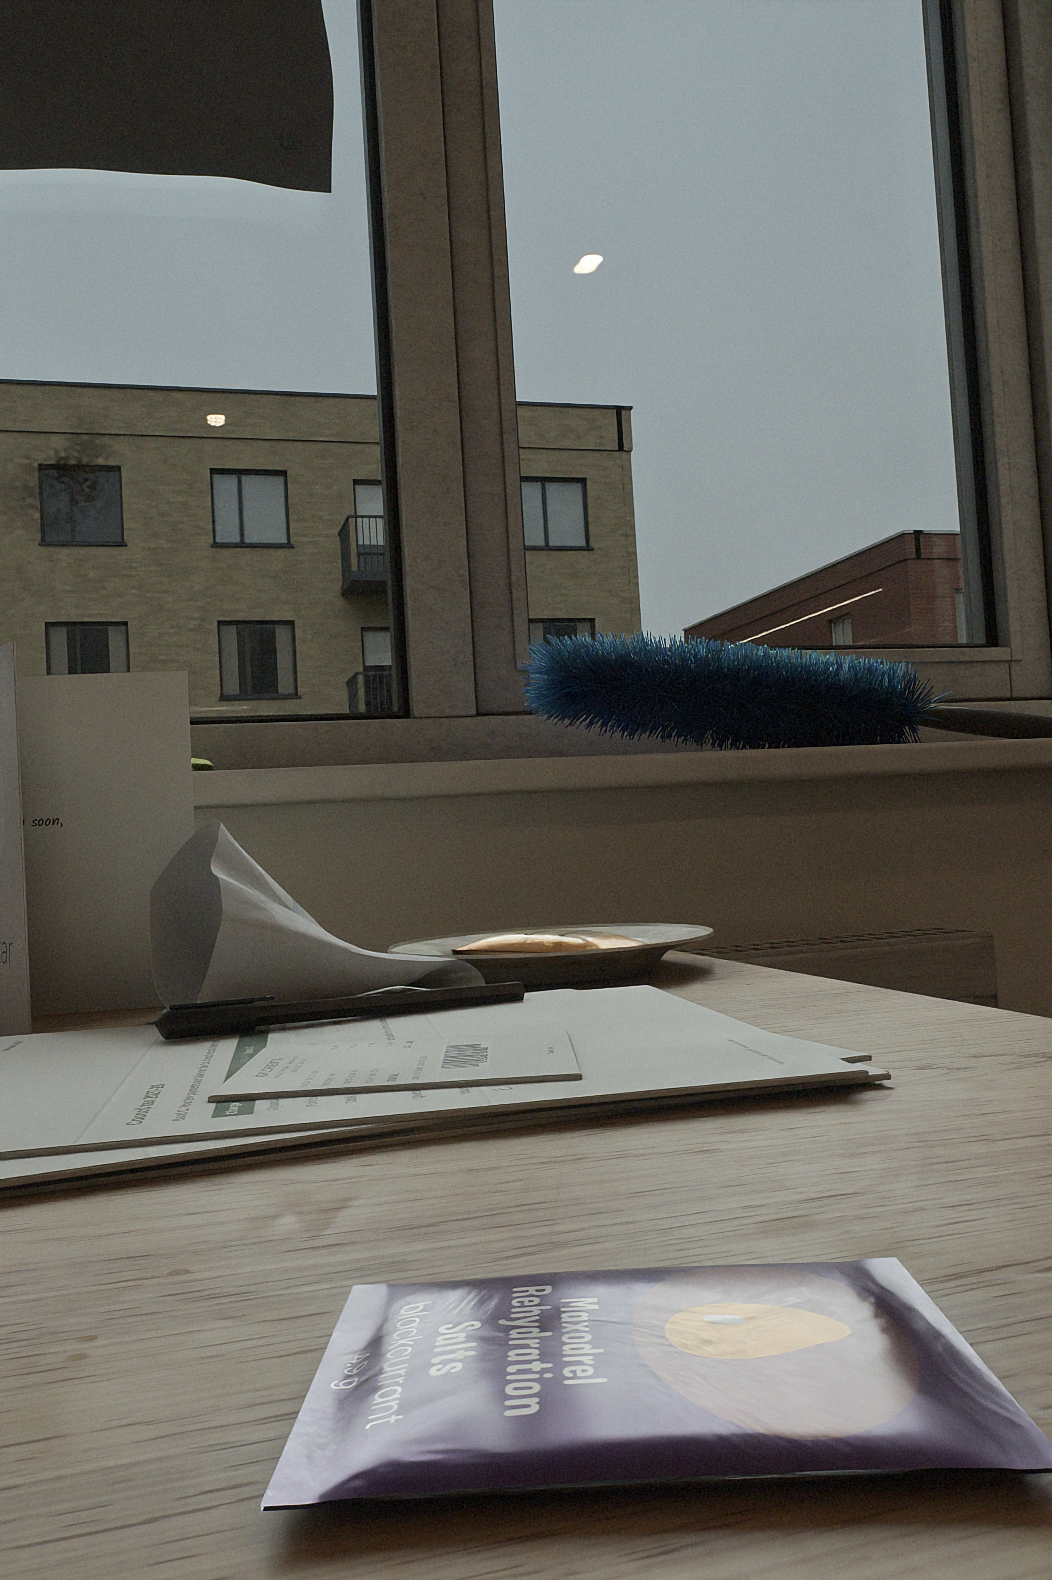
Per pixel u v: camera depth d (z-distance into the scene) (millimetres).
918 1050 380
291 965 495
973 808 1020
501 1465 133
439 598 1082
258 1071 363
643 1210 235
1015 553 1268
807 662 983
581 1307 171
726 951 869
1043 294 1273
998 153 1289
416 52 1103
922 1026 423
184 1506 137
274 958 491
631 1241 218
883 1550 121
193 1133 294
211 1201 258
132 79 1045
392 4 1100
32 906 603
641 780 905
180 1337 186
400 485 1082
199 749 1020
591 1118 314
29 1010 504
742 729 959
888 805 998
